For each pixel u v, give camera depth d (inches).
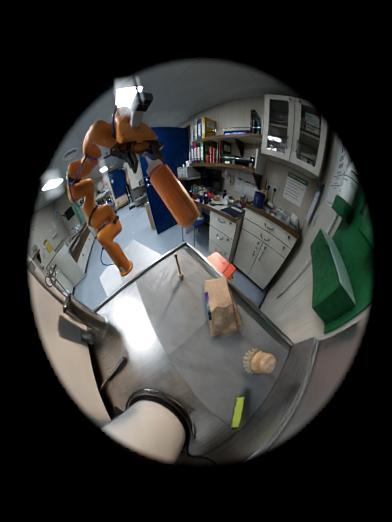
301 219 28.65
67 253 32.07
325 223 9.79
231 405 4.42
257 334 8.88
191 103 20.08
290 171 22.68
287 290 21.00
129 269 22.22
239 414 3.12
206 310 11.13
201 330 9.67
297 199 26.33
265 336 8.56
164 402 4.36
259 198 29.50
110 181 120.14
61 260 27.20
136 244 29.28
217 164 37.71
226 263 21.50
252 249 42.09
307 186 19.58
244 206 45.92
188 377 6.61
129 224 105.42
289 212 32.60
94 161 5.24
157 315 10.60
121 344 7.69
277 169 27.00
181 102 18.32
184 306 11.41
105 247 14.92
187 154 58.91
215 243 55.71
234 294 12.29
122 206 171.83
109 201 134.94
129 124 3.18
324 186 10.16
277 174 28.36
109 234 14.84
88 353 4.53
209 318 10.00
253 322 9.82
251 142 26.51
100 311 9.62
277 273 47.11
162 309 11.10
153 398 4.42
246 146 30.85
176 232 84.74
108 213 14.32
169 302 11.71
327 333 3.02
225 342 8.80
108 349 6.74
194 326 9.97
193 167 52.13
